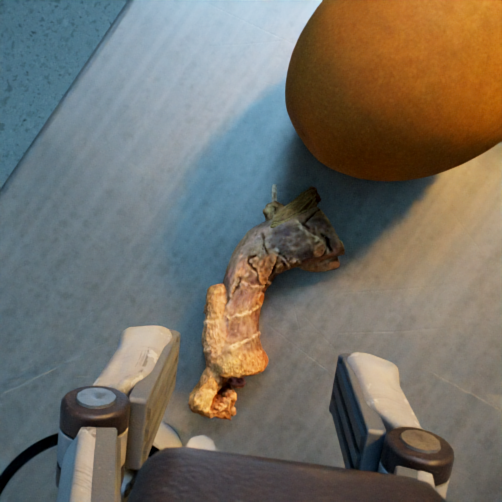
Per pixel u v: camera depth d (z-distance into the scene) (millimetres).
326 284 201
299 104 160
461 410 199
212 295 192
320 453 201
